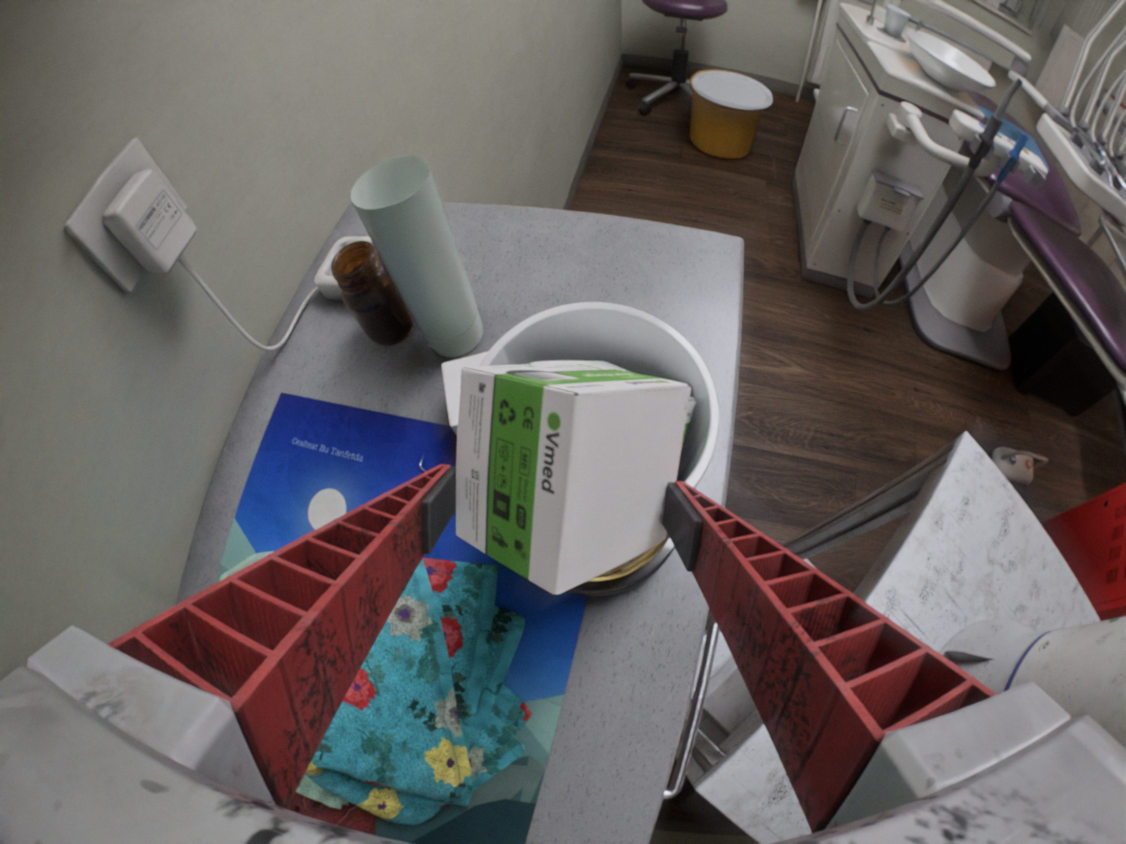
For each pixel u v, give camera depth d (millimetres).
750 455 1232
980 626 323
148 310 266
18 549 160
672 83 1782
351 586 69
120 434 259
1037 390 1167
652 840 765
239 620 61
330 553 77
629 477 125
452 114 654
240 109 285
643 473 130
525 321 199
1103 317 524
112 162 182
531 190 1146
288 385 394
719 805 320
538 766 270
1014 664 241
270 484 358
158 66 182
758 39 1686
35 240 146
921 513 404
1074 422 1159
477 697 269
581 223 438
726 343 378
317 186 426
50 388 187
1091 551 726
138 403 274
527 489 117
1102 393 974
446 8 514
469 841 249
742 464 1224
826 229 1214
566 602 312
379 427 370
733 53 1810
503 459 122
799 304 1403
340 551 76
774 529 1154
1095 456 1094
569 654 299
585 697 288
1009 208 774
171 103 213
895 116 780
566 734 279
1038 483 1100
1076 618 318
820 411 1264
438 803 249
